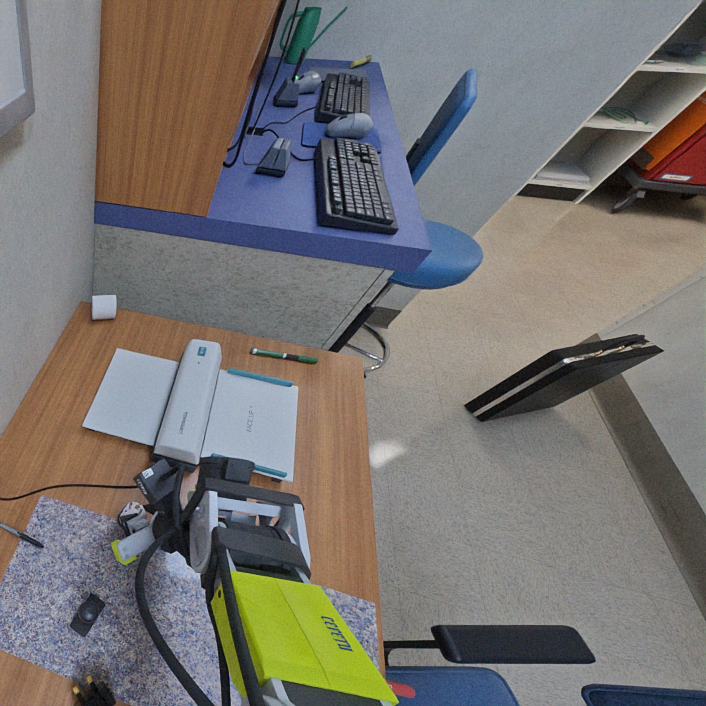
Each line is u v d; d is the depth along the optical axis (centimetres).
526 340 177.3
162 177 61.2
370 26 110.9
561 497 132.4
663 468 129.5
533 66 107.1
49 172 47.8
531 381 133.0
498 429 149.2
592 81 105.8
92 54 49.1
